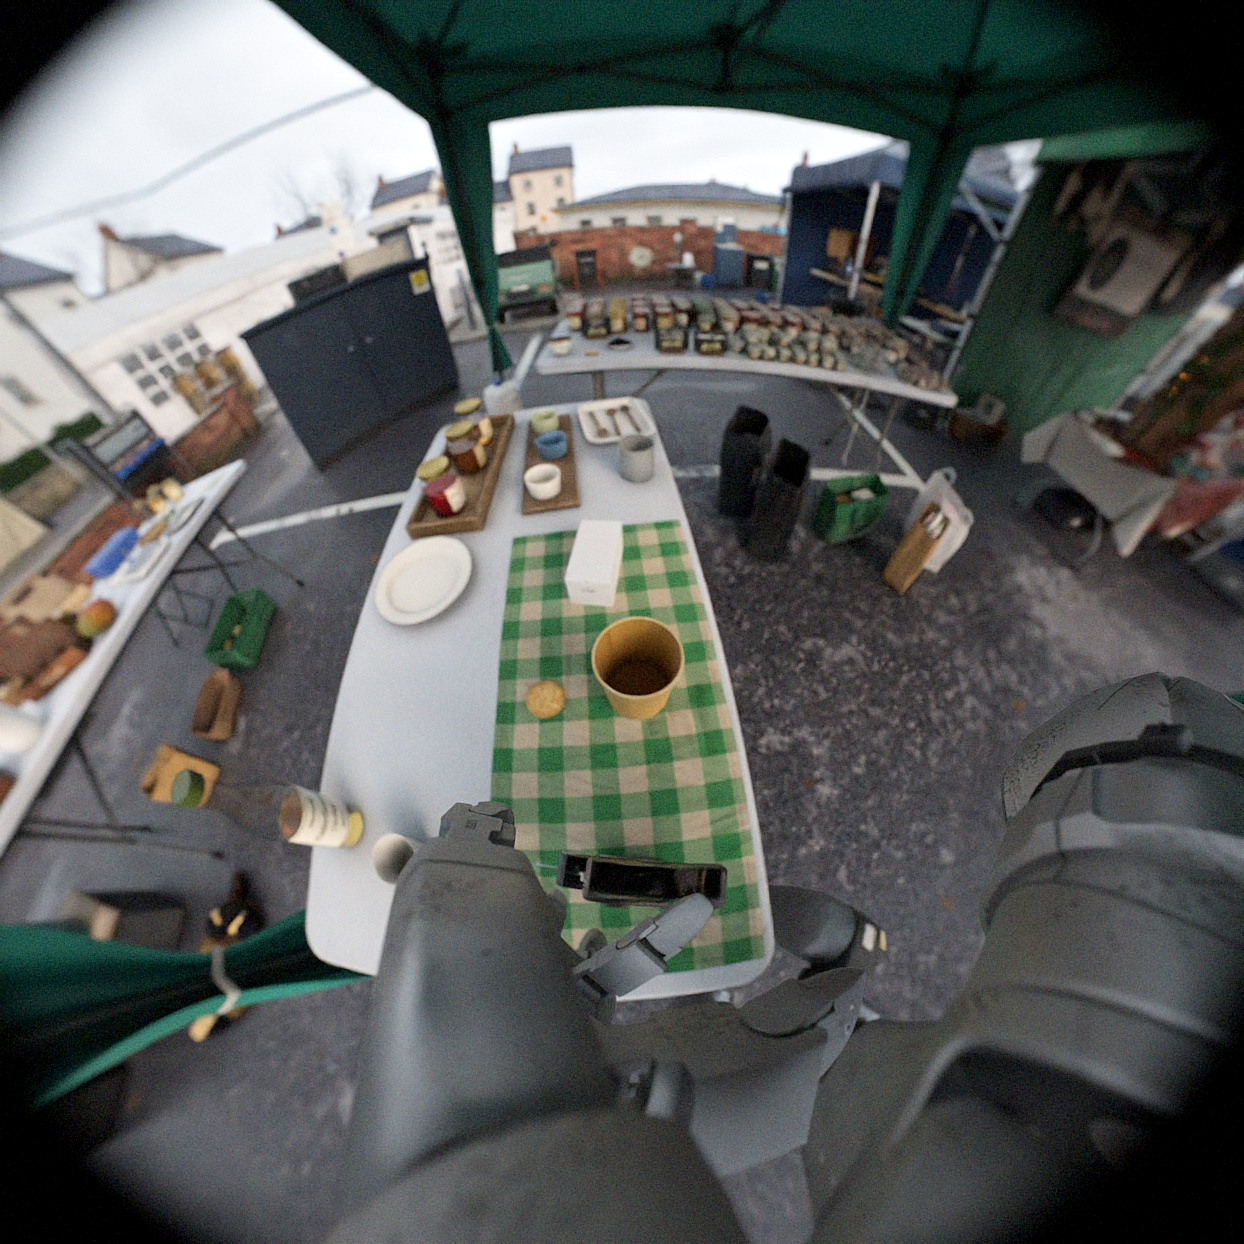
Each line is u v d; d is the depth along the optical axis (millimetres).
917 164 1068
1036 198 895
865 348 1124
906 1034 128
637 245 5862
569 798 408
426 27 599
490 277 1787
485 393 2263
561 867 246
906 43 618
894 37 607
